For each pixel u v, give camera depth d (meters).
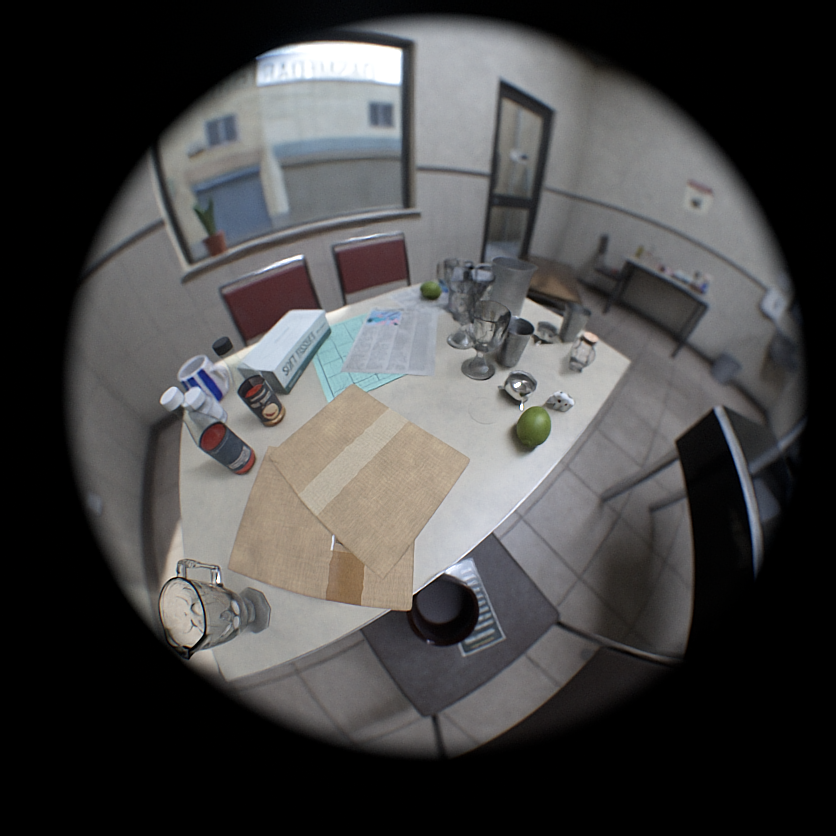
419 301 0.707
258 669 0.120
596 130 1.516
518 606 0.381
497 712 0.357
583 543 0.818
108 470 0.496
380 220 1.366
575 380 0.481
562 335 0.578
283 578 0.213
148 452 0.888
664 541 0.746
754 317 1.123
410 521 0.279
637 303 2.374
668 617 0.477
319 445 0.351
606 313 2.372
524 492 0.315
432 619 0.363
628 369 1.658
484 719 0.338
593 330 2.054
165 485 0.843
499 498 0.310
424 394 0.444
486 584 0.421
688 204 1.257
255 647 0.141
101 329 0.515
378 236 0.945
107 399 0.626
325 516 0.273
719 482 0.336
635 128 1.162
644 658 0.127
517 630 0.343
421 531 0.278
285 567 0.223
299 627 0.176
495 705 0.382
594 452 1.142
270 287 0.741
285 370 0.414
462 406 0.426
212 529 0.238
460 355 0.526
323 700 0.359
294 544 0.245
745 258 0.980
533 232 2.412
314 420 0.386
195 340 1.030
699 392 1.491
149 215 0.474
